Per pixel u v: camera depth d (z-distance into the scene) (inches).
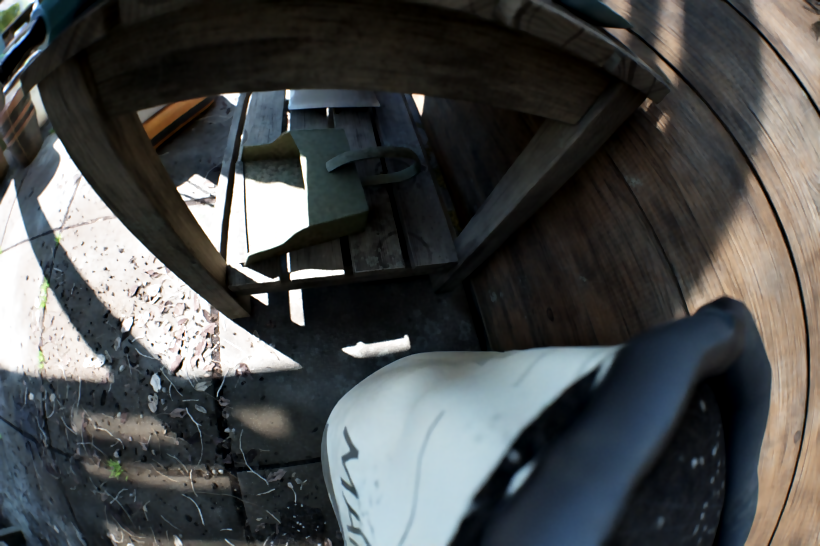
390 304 23.99
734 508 2.19
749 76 3.40
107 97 3.88
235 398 17.78
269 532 14.18
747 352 3.03
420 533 3.59
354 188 16.93
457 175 25.97
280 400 18.66
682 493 2.23
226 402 17.43
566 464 2.21
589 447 2.20
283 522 14.71
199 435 15.82
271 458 16.73
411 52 5.93
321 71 5.89
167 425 15.24
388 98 26.25
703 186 7.20
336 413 11.25
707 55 4.93
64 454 9.30
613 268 12.05
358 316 22.80
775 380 3.97
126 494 11.22
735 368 3.24
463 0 4.23
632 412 2.21
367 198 20.19
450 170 27.08
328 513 15.98
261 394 18.45
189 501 13.29
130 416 14.37
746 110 4.30
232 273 15.53
